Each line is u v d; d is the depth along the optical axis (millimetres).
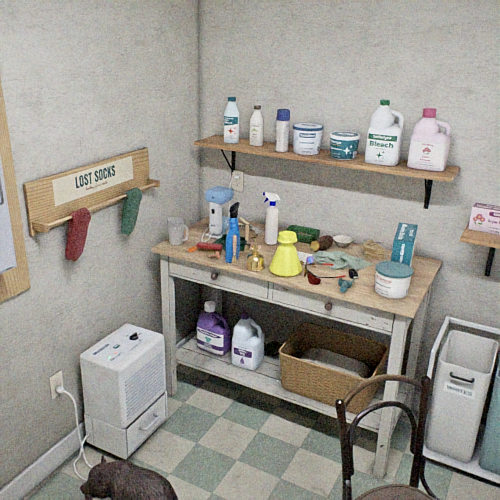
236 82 3000
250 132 2919
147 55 2679
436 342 2612
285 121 2758
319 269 2644
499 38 2372
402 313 2307
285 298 2598
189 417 3030
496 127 2485
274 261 2575
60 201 2349
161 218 3049
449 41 2461
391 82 2628
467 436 2635
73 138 2369
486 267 2699
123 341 2703
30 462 2551
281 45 2818
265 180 3112
